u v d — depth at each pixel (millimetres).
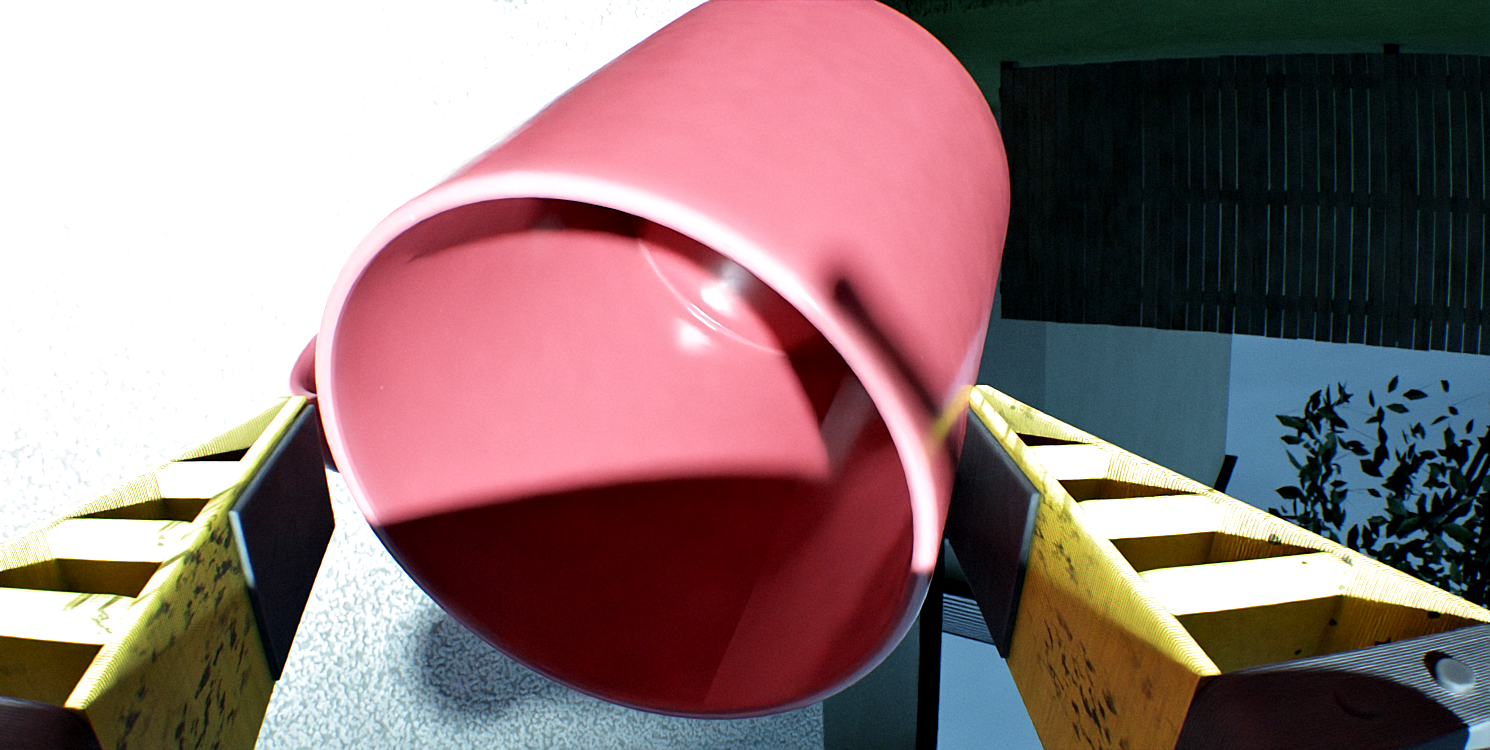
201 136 872
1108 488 116
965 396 125
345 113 990
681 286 212
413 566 138
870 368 97
